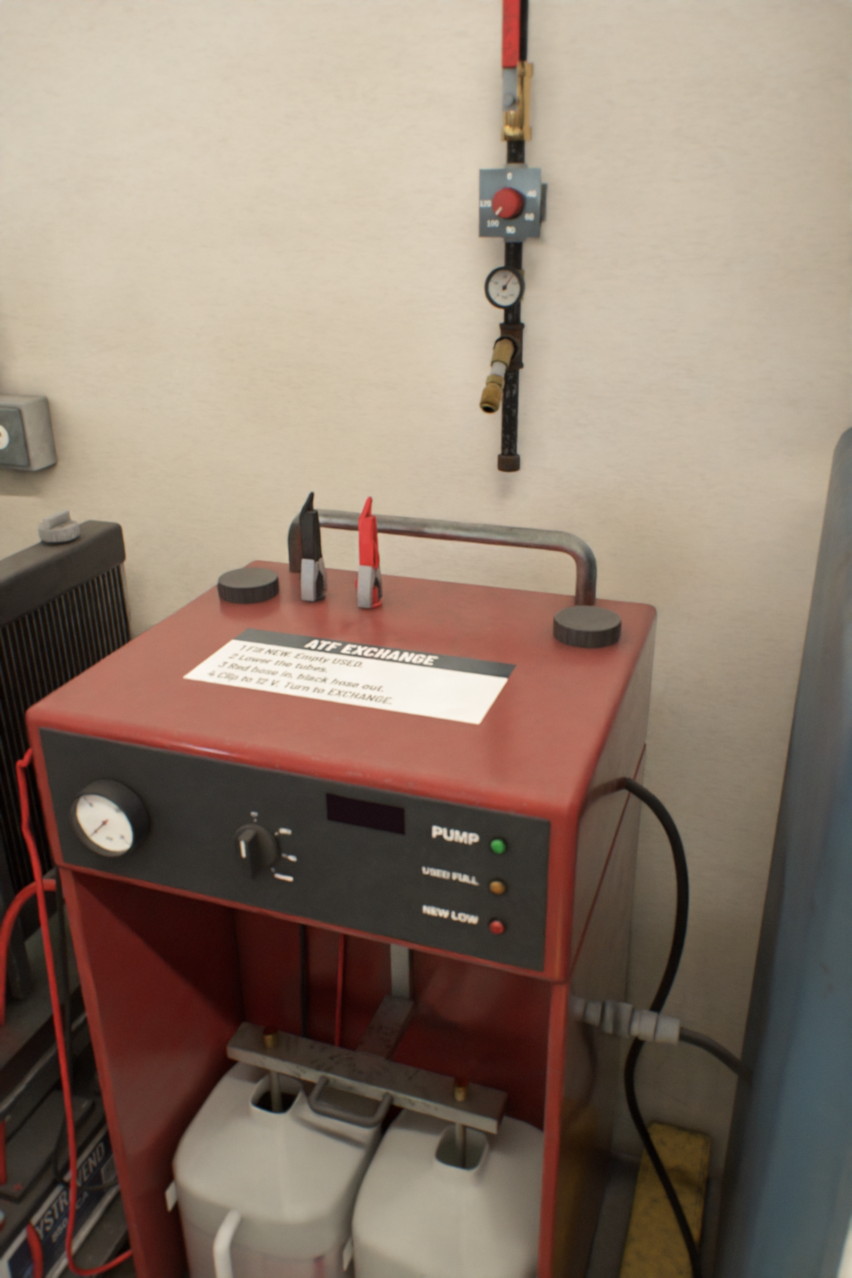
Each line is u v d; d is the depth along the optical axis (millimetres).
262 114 1245
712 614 1301
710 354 1181
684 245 1145
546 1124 942
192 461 1470
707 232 1132
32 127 1352
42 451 1513
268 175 1272
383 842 859
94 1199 1469
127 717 927
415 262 1253
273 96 1232
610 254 1175
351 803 852
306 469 1414
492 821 813
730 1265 895
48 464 1529
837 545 775
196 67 1249
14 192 1398
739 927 1468
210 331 1381
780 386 1169
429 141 1193
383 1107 1157
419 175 1211
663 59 1082
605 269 1183
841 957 535
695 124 1096
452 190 1205
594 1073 1159
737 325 1159
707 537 1264
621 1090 1663
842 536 770
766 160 1087
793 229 1103
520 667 1015
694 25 1061
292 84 1219
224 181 1293
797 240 1106
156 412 1458
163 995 1229
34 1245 1327
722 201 1116
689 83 1083
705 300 1160
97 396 1481
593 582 1150
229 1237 1179
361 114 1206
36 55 1311
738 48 1056
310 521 1146
